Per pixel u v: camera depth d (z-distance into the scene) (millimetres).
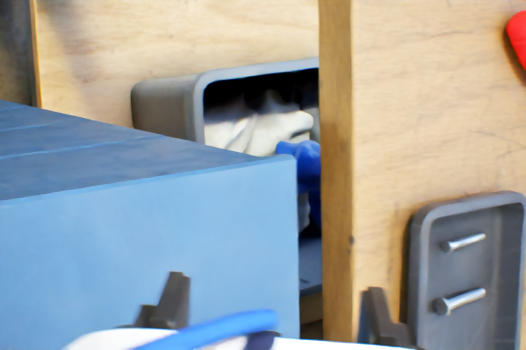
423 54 582
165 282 258
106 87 1157
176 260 453
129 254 435
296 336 512
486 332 666
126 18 1158
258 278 488
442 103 600
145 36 1180
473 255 642
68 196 410
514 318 657
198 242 459
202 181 455
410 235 585
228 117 1154
